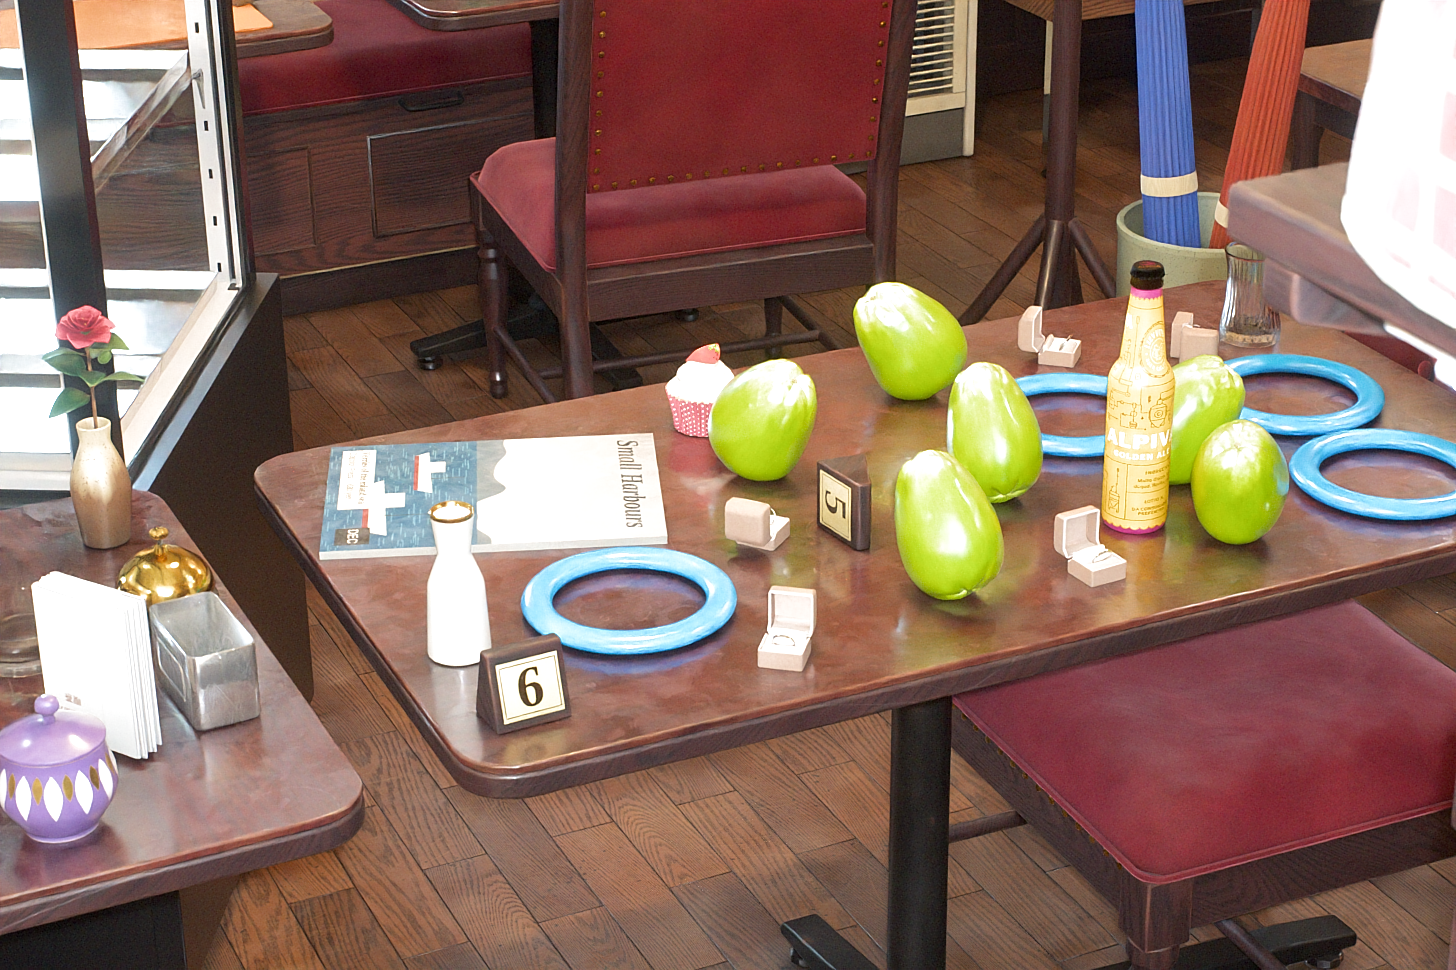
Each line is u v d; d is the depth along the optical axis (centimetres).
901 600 220.1
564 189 360.6
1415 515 230.9
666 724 202.7
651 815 312.3
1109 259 471.7
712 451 246.4
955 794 315.6
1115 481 228.9
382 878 301.3
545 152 397.6
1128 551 227.4
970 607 218.8
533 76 422.7
